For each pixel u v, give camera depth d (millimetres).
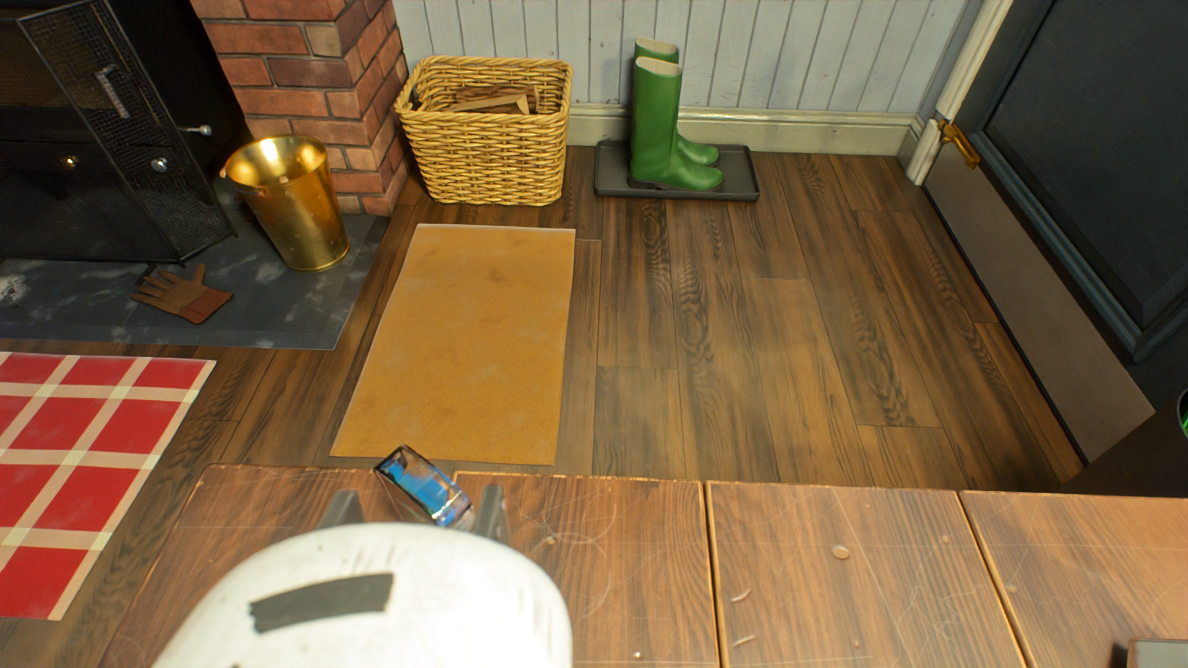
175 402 1248
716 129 1914
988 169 1516
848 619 278
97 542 1046
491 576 106
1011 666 265
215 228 1630
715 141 1946
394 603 95
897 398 1293
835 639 272
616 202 1762
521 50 1766
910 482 1157
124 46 1350
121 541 1054
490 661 92
